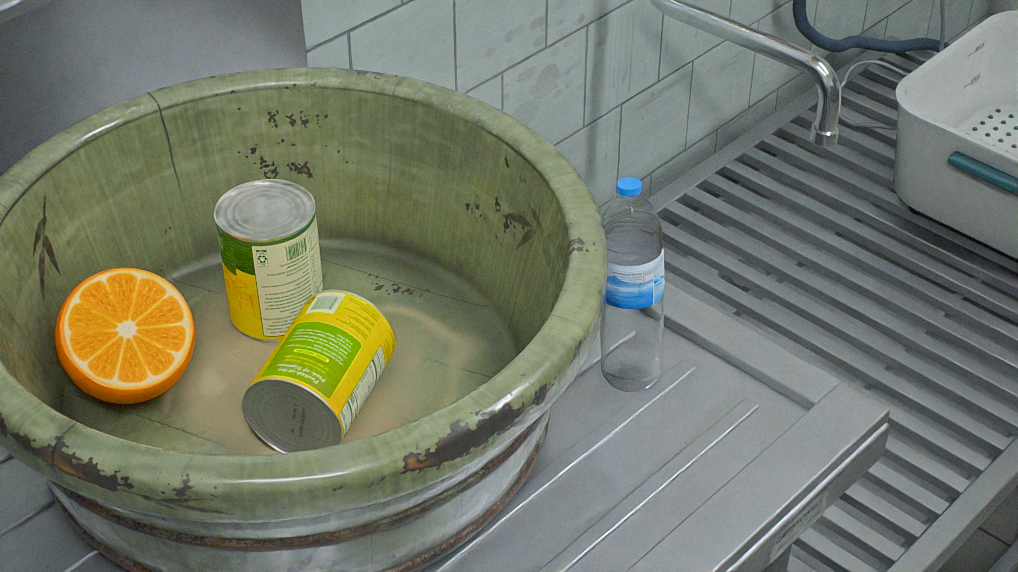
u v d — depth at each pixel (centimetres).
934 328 192.2
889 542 164.4
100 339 108.2
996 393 183.9
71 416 111.4
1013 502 227.2
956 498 171.1
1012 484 173.0
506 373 94.5
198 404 112.3
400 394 113.1
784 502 107.7
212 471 88.1
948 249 203.3
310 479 88.0
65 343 107.3
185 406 112.3
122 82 133.5
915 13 254.8
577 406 116.6
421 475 90.7
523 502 108.6
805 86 237.1
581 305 99.5
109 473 88.7
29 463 92.2
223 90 119.8
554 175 110.6
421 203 122.7
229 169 122.7
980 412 181.0
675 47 203.4
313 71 121.4
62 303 114.1
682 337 122.6
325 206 125.5
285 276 113.7
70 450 89.6
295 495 88.1
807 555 175.8
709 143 222.5
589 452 112.5
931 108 209.3
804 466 110.4
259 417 106.9
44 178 111.8
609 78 195.0
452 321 119.6
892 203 211.4
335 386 104.7
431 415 91.7
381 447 89.6
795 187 230.9
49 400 108.8
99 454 89.2
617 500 109.2
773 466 110.4
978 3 272.7
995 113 221.6
